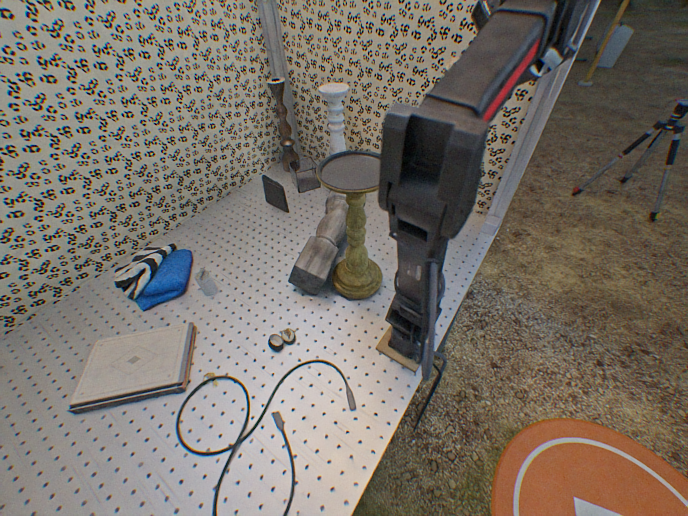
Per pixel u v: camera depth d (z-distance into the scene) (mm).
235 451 482
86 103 614
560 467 1084
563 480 1058
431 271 320
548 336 1443
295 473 458
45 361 606
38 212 619
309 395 537
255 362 585
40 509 441
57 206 641
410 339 518
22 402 551
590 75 3704
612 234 1907
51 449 500
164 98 728
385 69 770
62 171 625
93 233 717
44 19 524
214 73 802
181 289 697
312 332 625
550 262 1768
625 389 1262
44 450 495
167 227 865
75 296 721
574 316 1512
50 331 655
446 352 1410
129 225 777
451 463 1110
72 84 586
